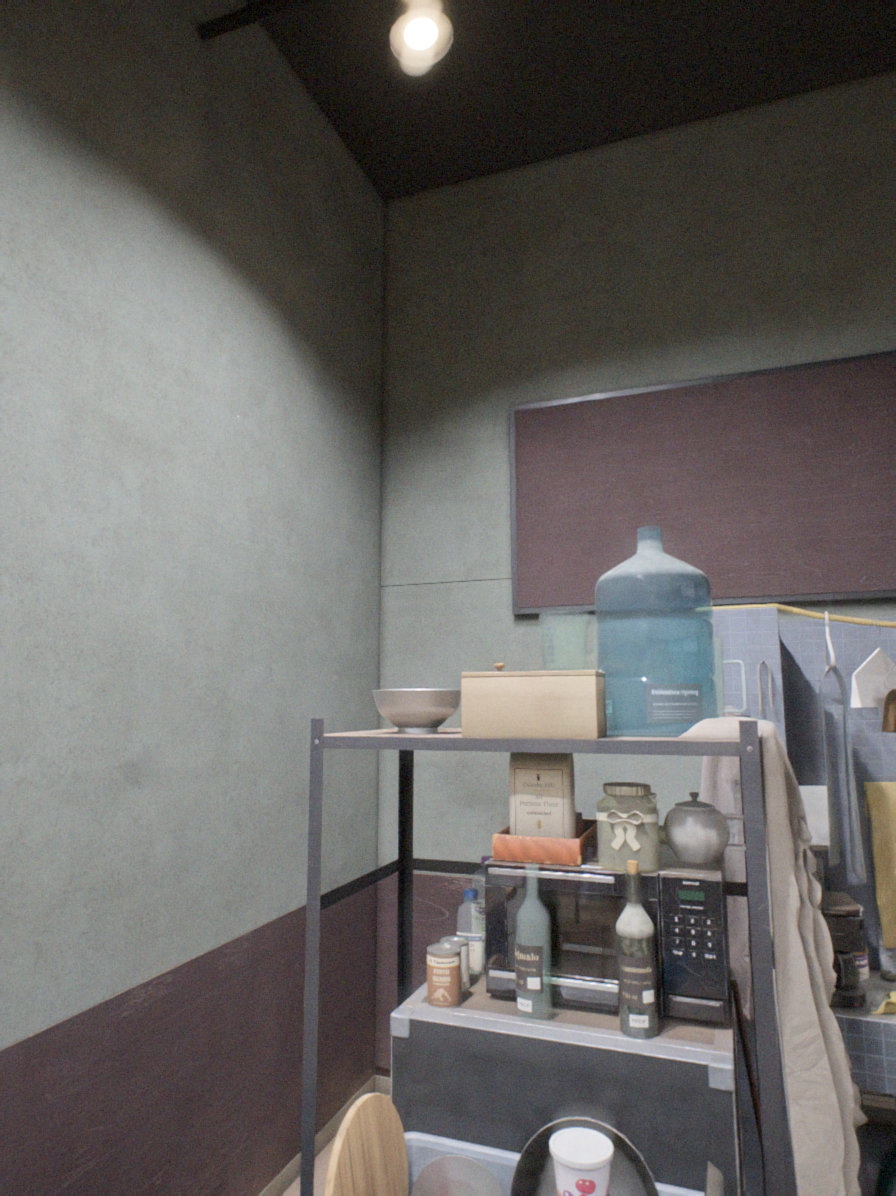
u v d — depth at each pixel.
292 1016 2.841
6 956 1.760
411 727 1.811
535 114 3.488
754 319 3.314
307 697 3.071
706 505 3.226
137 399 2.256
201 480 2.515
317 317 3.317
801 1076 1.364
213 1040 2.416
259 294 2.899
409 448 3.831
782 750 1.569
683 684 1.614
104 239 2.166
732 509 3.186
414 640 3.677
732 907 2.177
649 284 3.504
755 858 1.409
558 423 3.511
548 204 3.742
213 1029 2.419
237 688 2.638
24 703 1.840
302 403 3.157
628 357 3.492
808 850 1.513
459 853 3.455
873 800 2.551
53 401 1.969
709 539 3.203
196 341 2.529
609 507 3.373
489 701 1.638
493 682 1.640
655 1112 1.349
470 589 3.611
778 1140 1.335
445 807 3.508
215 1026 2.429
